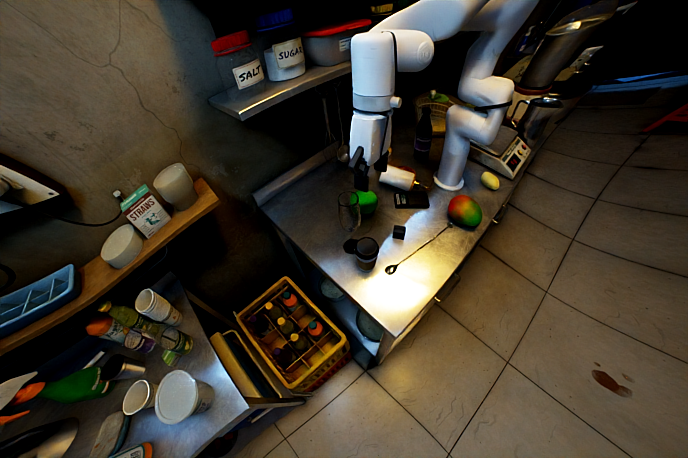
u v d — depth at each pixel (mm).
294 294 1229
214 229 881
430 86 1267
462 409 1036
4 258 484
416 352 1274
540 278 1365
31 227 476
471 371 1139
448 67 1273
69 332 659
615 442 930
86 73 406
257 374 1124
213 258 954
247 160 815
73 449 557
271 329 1136
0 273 495
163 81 491
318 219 864
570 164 1956
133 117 491
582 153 2023
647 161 1838
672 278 1272
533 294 1314
